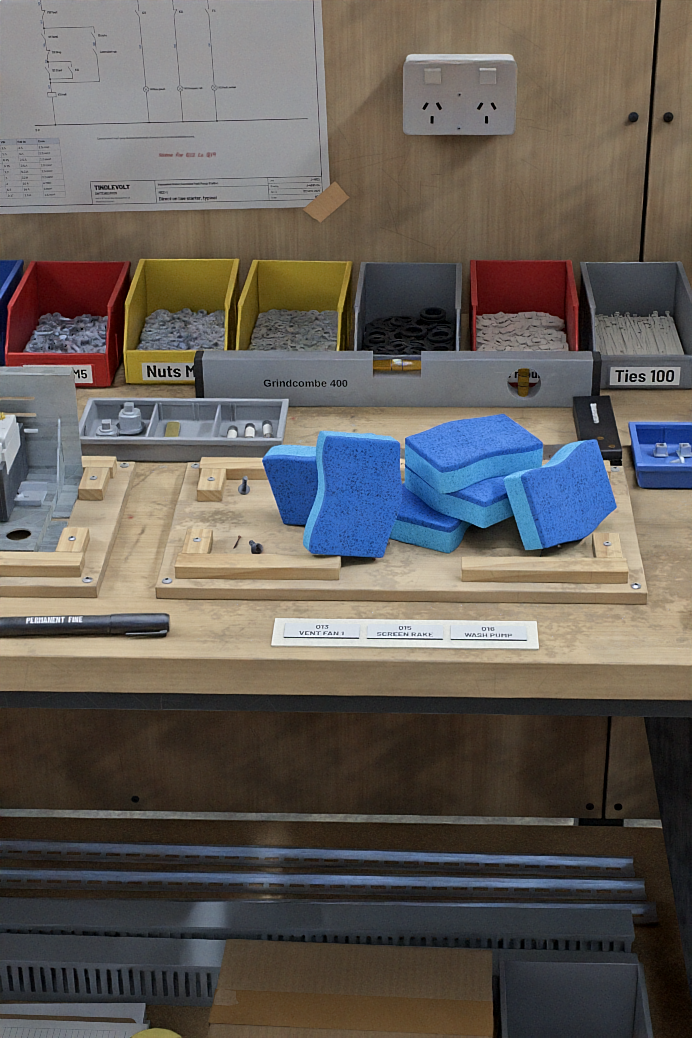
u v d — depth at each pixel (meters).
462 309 2.046
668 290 1.982
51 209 2.009
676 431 1.741
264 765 2.361
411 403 1.834
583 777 2.349
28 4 1.903
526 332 1.956
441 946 2.119
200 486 1.644
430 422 1.806
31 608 1.513
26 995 2.101
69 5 1.901
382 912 2.136
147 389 1.881
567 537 1.541
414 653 1.447
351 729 2.328
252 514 1.623
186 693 1.504
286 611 1.504
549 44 1.901
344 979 1.900
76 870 2.292
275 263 1.986
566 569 1.510
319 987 1.891
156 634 1.468
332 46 1.911
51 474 1.668
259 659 1.445
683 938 1.830
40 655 1.452
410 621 1.484
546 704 1.495
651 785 2.351
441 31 1.899
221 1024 1.848
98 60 1.928
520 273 1.983
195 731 2.340
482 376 1.818
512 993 1.993
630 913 2.129
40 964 2.074
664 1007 2.083
